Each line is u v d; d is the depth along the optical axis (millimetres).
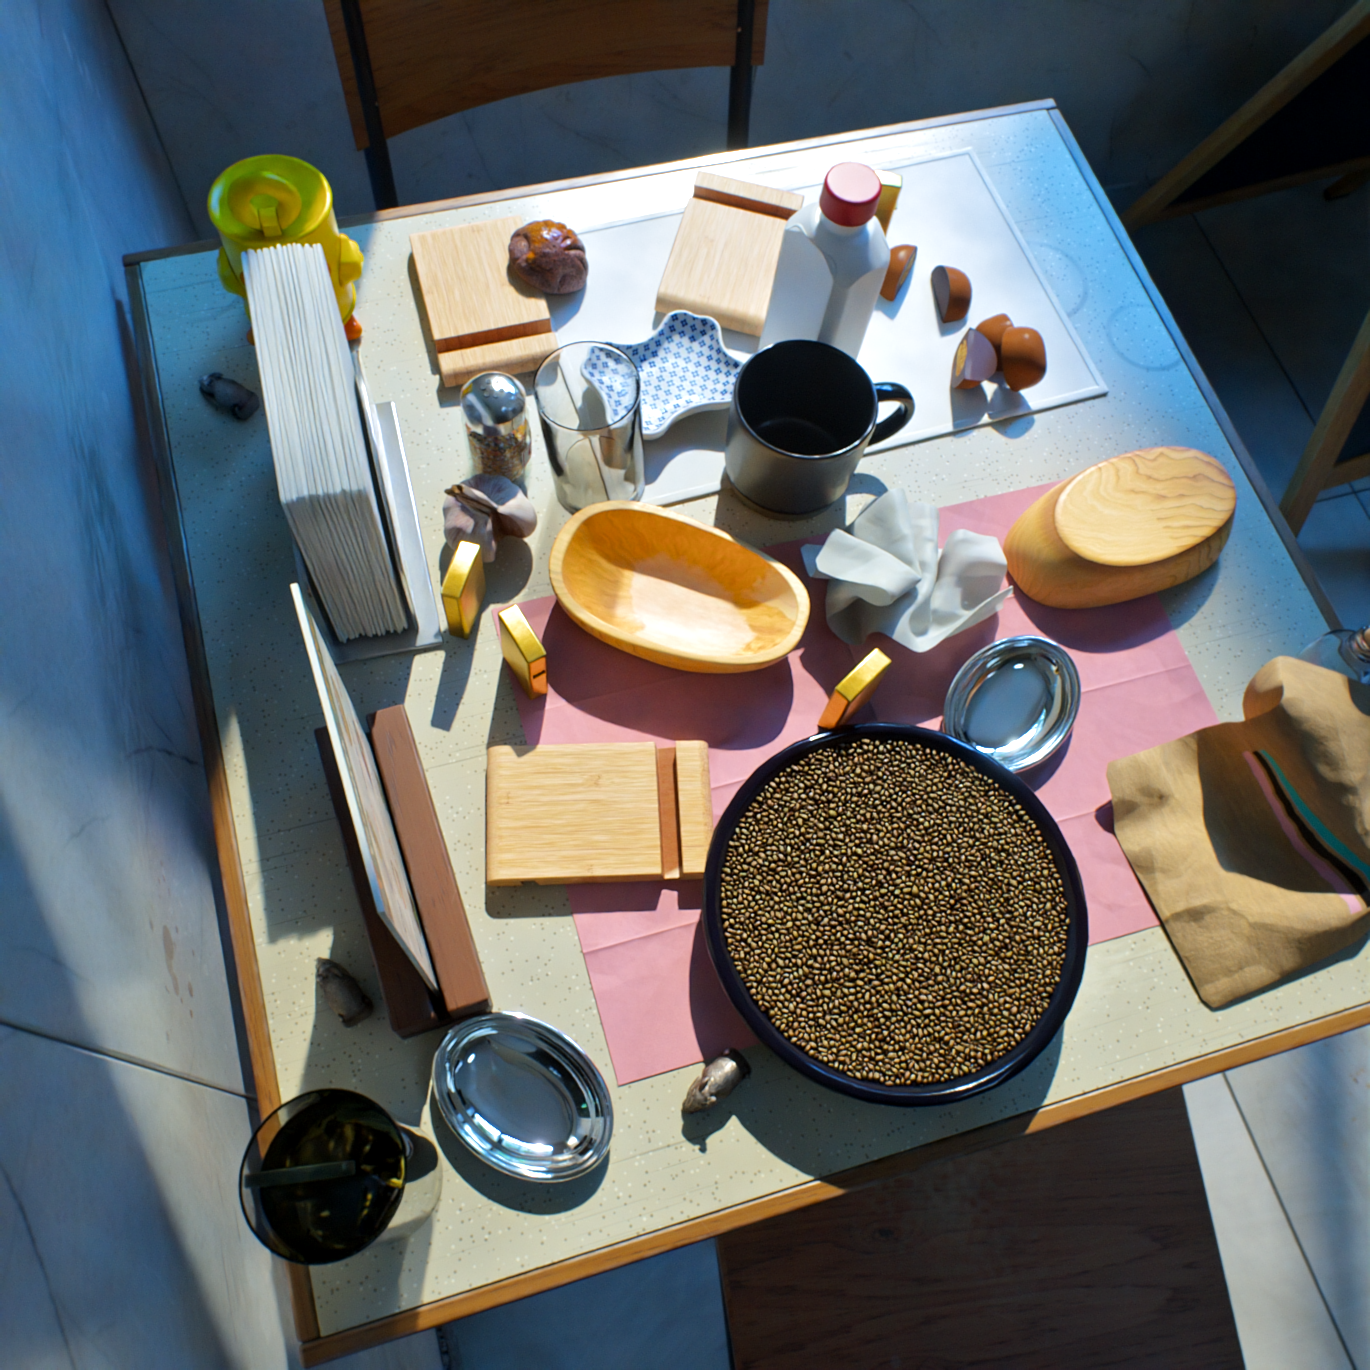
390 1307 604
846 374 759
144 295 833
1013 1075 630
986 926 665
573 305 849
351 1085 643
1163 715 757
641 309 851
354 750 551
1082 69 1613
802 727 738
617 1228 625
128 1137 471
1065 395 847
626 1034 661
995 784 696
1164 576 771
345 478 594
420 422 806
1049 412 843
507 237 848
